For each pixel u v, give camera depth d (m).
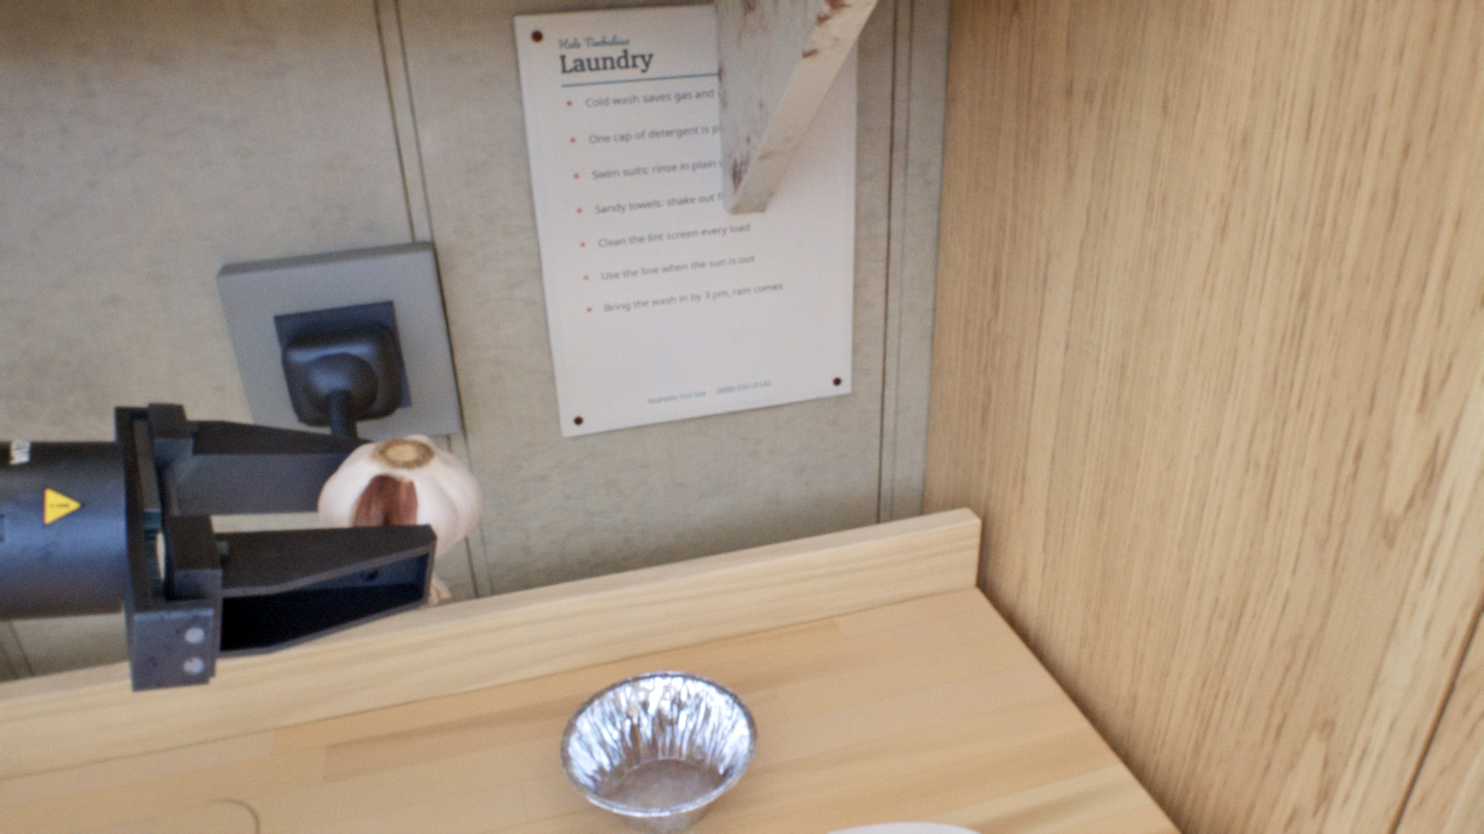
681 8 0.581
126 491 0.324
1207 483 0.463
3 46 0.498
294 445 0.387
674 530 0.739
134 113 0.529
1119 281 0.505
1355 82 0.351
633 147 0.607
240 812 0.519
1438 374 0.337
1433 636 0.353
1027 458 0.622
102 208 0.544
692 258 0.647
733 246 0.652
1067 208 0.539
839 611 0.658
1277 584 0.428
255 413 0.593
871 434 0.752
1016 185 0.586
